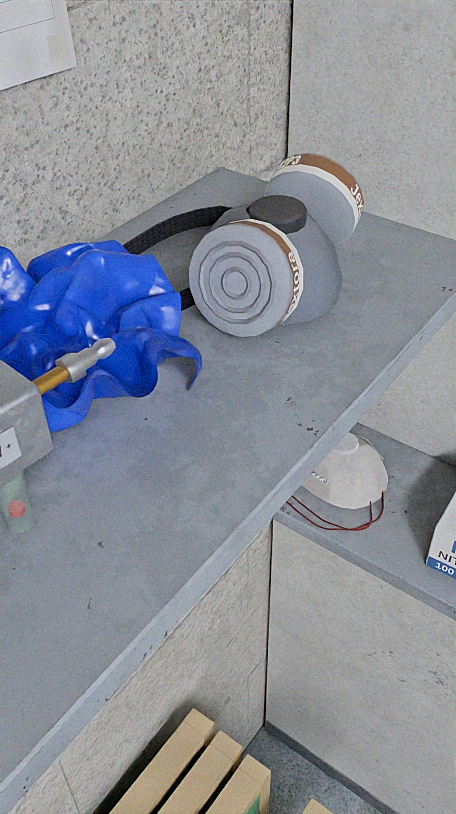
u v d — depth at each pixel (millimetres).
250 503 441
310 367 534
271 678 1677
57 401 445
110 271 560
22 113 559
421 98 736
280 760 1800
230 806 1160
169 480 455
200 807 1172
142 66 639
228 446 476
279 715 1763
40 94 566
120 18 599
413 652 1279
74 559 413
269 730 1839
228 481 454
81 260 551
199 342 557
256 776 1193
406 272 624
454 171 757
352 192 589
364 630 1334
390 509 926
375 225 684
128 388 469
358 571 1245
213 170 781
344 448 924
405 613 1230
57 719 346
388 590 1224
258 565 1377
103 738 1124
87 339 520
